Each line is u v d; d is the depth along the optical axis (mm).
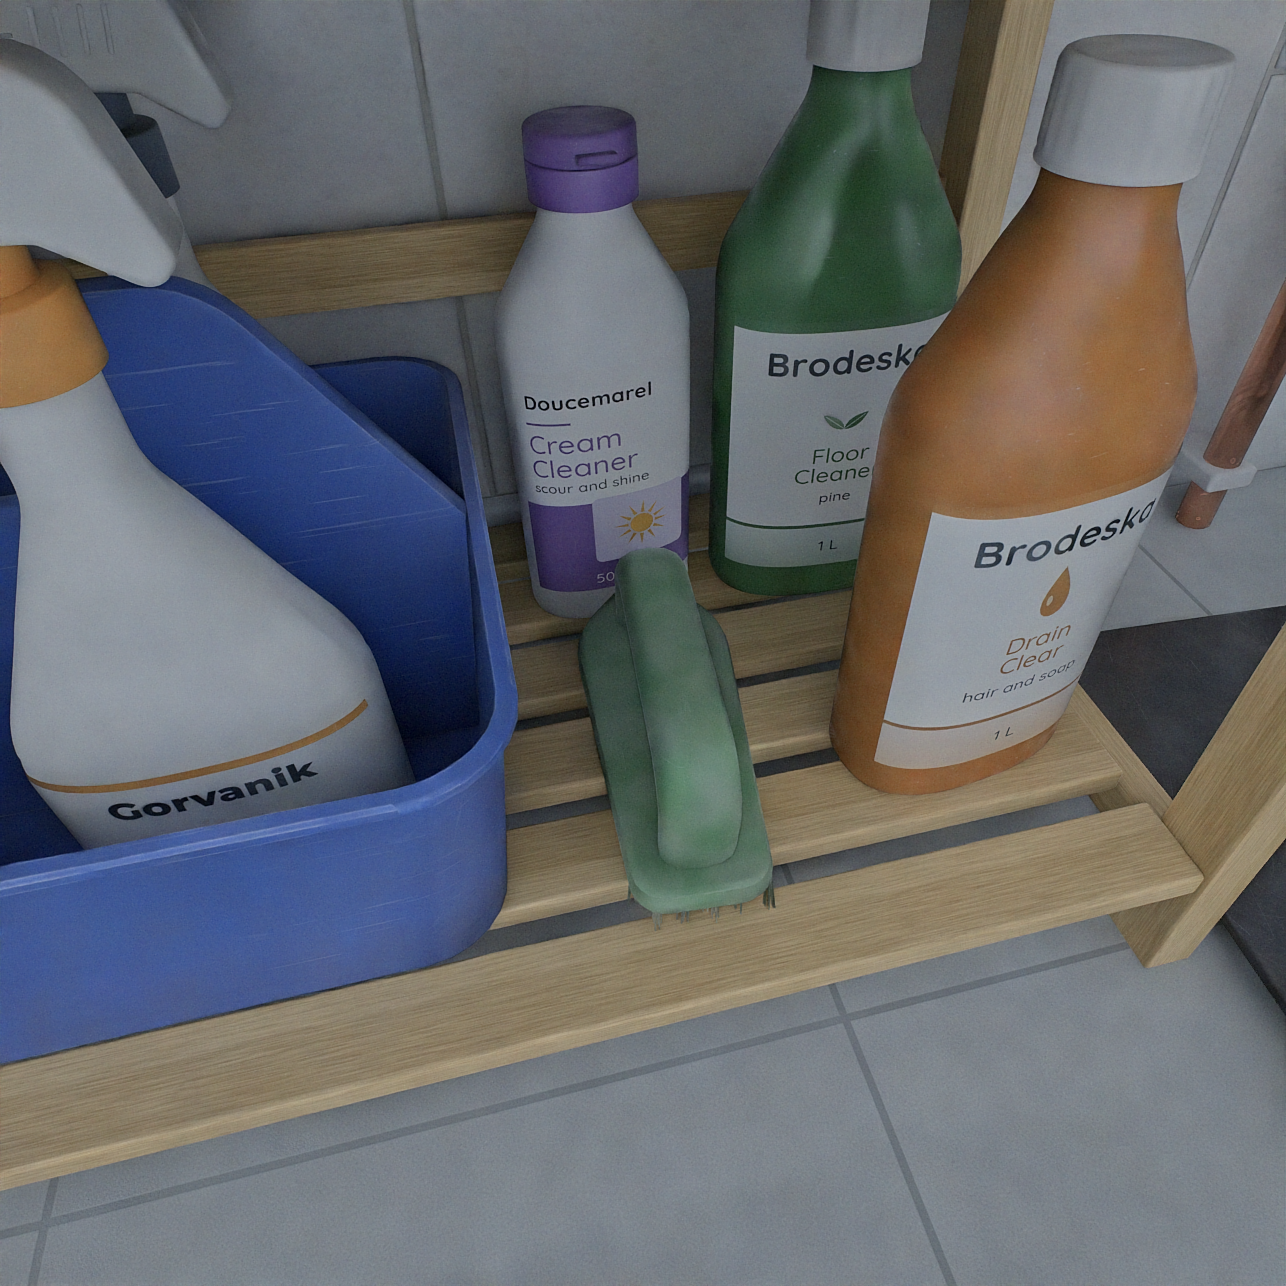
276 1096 282
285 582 251
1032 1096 344
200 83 258
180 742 245
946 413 251
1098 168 216
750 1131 337
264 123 362
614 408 363
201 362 257
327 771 270
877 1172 327
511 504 502
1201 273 517
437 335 436
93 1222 319
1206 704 454
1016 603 289
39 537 210
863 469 399
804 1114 341
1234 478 564
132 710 237
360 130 371
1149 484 276
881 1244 311
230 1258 310
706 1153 332
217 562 230
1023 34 365
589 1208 320
